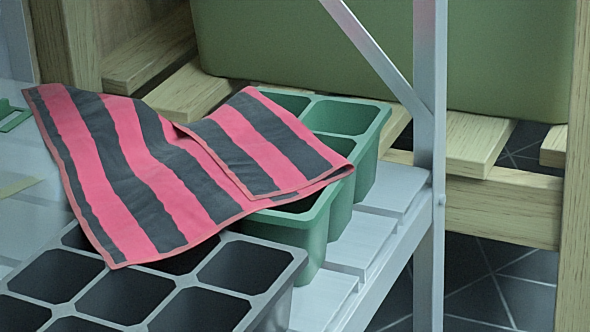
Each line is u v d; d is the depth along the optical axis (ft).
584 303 3.241
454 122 3.434
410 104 2.999
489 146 3.282
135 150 2.777
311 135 2.746
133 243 2.428
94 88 3.851
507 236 3.298
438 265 3.145
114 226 2.509
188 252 2.509
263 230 2.501
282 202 2.497
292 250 2.377
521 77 3.332
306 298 2.516
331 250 2.687
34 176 3.091
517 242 3.291
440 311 3.248
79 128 2.791
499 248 4.165
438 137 2.943
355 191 2.855
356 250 2.682
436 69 2.830
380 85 3.559
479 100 3.433
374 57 2.983
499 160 4.774
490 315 3.798
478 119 3.444
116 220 2.525
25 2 3.672
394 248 2.757
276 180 2.573
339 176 2.573
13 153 3.234
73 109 2.896
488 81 3.387
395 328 3.763
